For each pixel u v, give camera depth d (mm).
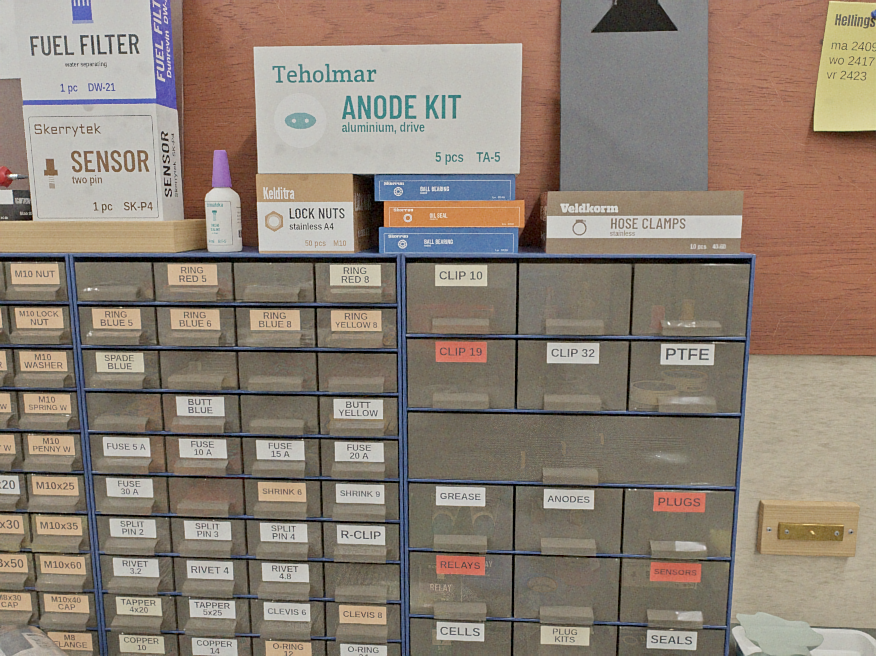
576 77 870
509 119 771
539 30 887
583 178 866
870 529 969
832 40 864
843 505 952
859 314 915
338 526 851
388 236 804
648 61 865
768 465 965
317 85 780
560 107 871
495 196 788
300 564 863
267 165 798
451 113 775
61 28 794
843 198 894
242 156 939
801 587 989
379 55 770
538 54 892
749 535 983
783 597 994
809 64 871
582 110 869
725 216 769
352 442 833
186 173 948
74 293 828
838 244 903
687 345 787
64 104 807
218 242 823
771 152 891
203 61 923
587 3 872
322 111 784
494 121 773
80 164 816
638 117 864
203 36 917
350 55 772
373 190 934
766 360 942
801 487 966
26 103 810
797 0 860
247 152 938
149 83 797
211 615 883
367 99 778
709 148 895
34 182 823
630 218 777
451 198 792
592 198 776
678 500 816
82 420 854
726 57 877
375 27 900
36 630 826
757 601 997
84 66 799
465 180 787
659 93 863
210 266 811
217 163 819
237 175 943
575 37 872
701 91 859
